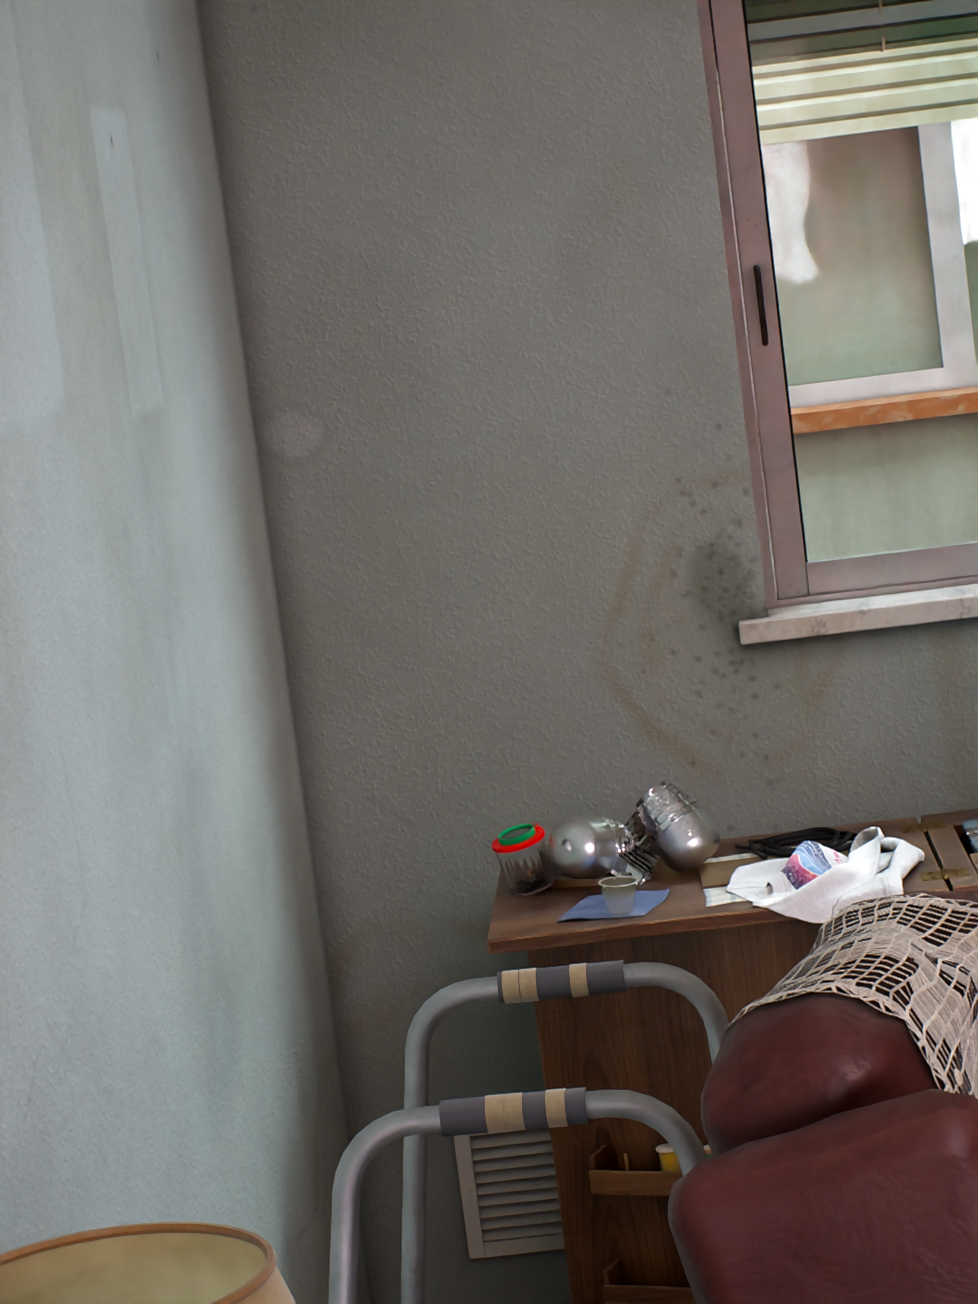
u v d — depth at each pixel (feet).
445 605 14.705
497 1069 14.996
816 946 8.655
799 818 14.776
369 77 14.391
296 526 14.683
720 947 13.502
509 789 14.811
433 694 14.764
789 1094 7.529
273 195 14.480
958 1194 7.119
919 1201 7.127
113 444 10.822
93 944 9.459
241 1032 12.113
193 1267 6.054
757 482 14.866
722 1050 7.753
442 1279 15.147
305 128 14.433
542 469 14.602
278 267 14.524
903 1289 7.160
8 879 8.422
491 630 14.713
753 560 14.621
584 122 14.381
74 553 9.888
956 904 8.648
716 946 13.508
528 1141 15.027
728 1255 7.227
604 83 14.353
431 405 14.582
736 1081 7.649
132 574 10.894
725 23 14.608
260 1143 12.260
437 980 14.949
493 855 14.857
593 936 13.190
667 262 14.451
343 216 14.481
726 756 14.750
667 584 14.651
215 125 14.448
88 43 11.283
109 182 11.382
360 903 14.913
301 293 14.536
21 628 8.965
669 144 14.379
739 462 14.562
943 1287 7.148
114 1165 9.383
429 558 14.679
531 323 14.513
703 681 14.706
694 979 11.148
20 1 10.076
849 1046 7.521
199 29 14.354
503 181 14.431
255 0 14.364
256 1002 12.589
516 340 14.526
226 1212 11.279
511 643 14.717
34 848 8.792
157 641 11.247
